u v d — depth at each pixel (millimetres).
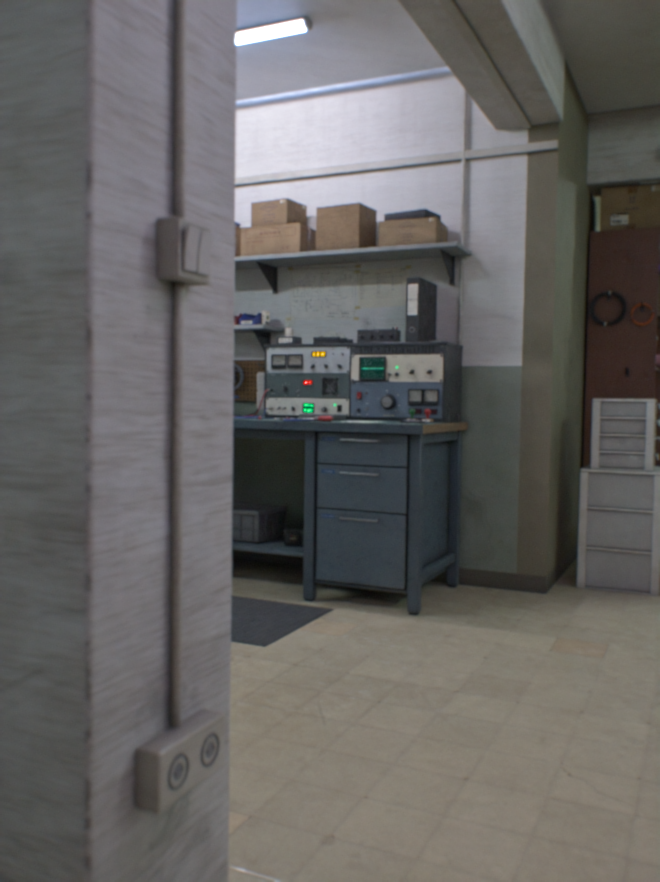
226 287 1257
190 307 1172
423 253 4155
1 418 1047
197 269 1116
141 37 1052
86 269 982
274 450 4720
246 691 2669
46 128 999
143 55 1057
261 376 4367
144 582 1096
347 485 3763
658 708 2575
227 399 1271
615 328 4951
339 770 2109
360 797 1967
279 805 1922
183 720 1183
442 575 4320
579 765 2160
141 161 1061
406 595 4024
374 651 3116
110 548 1030
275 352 4320
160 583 1128
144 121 1064
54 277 1002
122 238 1032
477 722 2440
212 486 1240
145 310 1078
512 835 1805
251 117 4706
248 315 4626
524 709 2549
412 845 1758
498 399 4162
